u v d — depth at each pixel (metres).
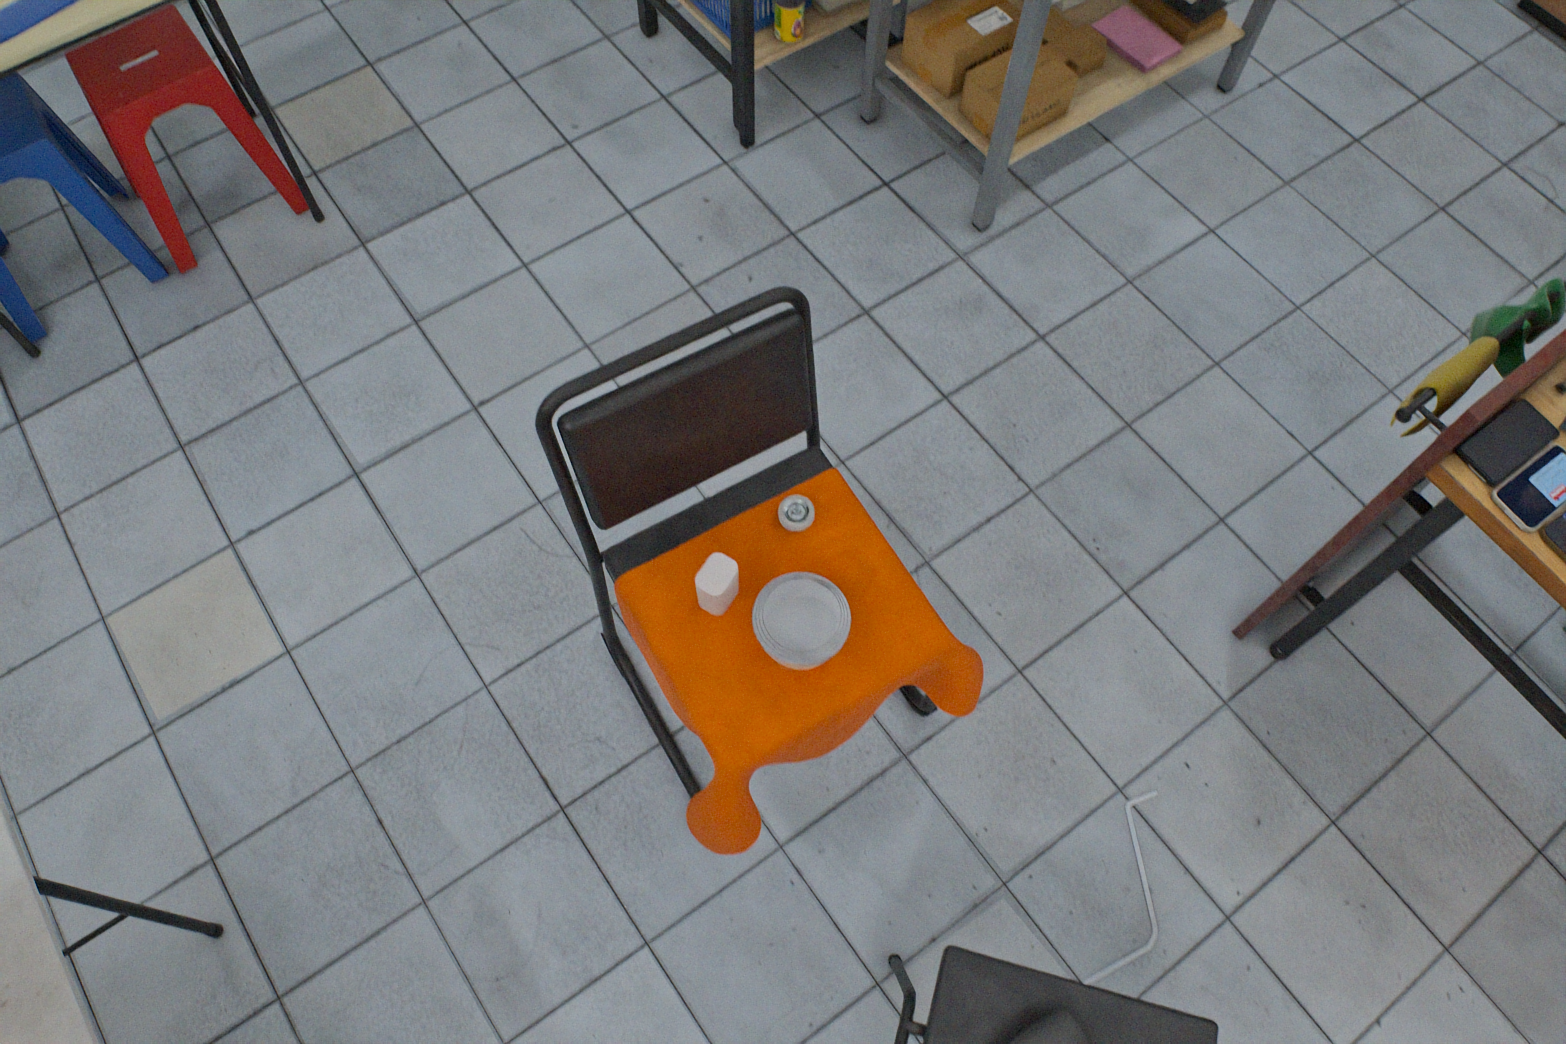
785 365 1.651
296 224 2.686
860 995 1.901
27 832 1.996
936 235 2.697
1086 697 2.158
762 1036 1.868
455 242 2.664
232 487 2.343
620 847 2.012
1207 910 1.973
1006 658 2.194
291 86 2.913
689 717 1.647
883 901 1.975
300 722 2.108
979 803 2.059
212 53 2.974
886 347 2.538
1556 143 2.908
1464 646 2.218
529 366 2.498
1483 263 2.698
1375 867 2.011
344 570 2.258
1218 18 2.745
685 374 1.556
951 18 2.569
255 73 2.936
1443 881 1.999
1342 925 1.962
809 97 2.913
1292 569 2.294
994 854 2.016
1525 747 2.120
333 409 2.438
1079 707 2.149
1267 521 2.346
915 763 2.093
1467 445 1.549
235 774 2.058
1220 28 2.786
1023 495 2.365
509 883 1.978
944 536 2.317
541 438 1.545
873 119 2.869
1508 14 3.160
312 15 3.048
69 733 2.086
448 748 2.090
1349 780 2.087
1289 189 2.796
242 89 2.786
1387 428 2.462
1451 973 1.923
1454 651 2.213
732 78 2.709
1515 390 1.464
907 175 2.788
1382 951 1.941
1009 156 2.492
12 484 2.338
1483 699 2.166
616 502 1.670
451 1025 1.865
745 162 2.799
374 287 2.597
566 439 1.530
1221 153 2.850
